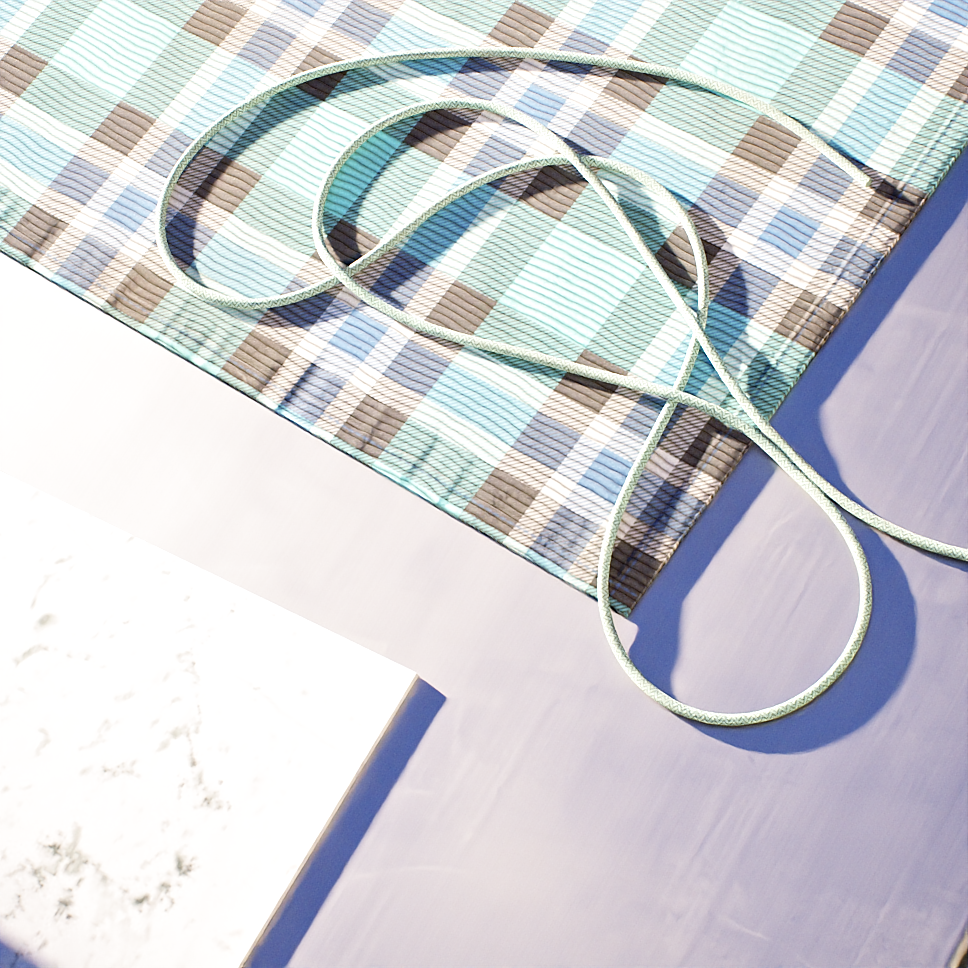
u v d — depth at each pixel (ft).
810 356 2.456
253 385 2.571
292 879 2.322
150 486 2.551
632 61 2.644
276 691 2.409
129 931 2.329
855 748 2.275
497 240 2.590
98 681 2.453
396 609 2.432
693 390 2.465
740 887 2.239
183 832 2.363
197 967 2.300
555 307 2.540
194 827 2.363
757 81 2.613
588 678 2.359
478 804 2.325
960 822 2.225
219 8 2.803
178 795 2.381
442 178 2.639
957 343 2.439
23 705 2.458
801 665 2.322
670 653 2.354
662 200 2.571
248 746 2.389
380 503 2.488
